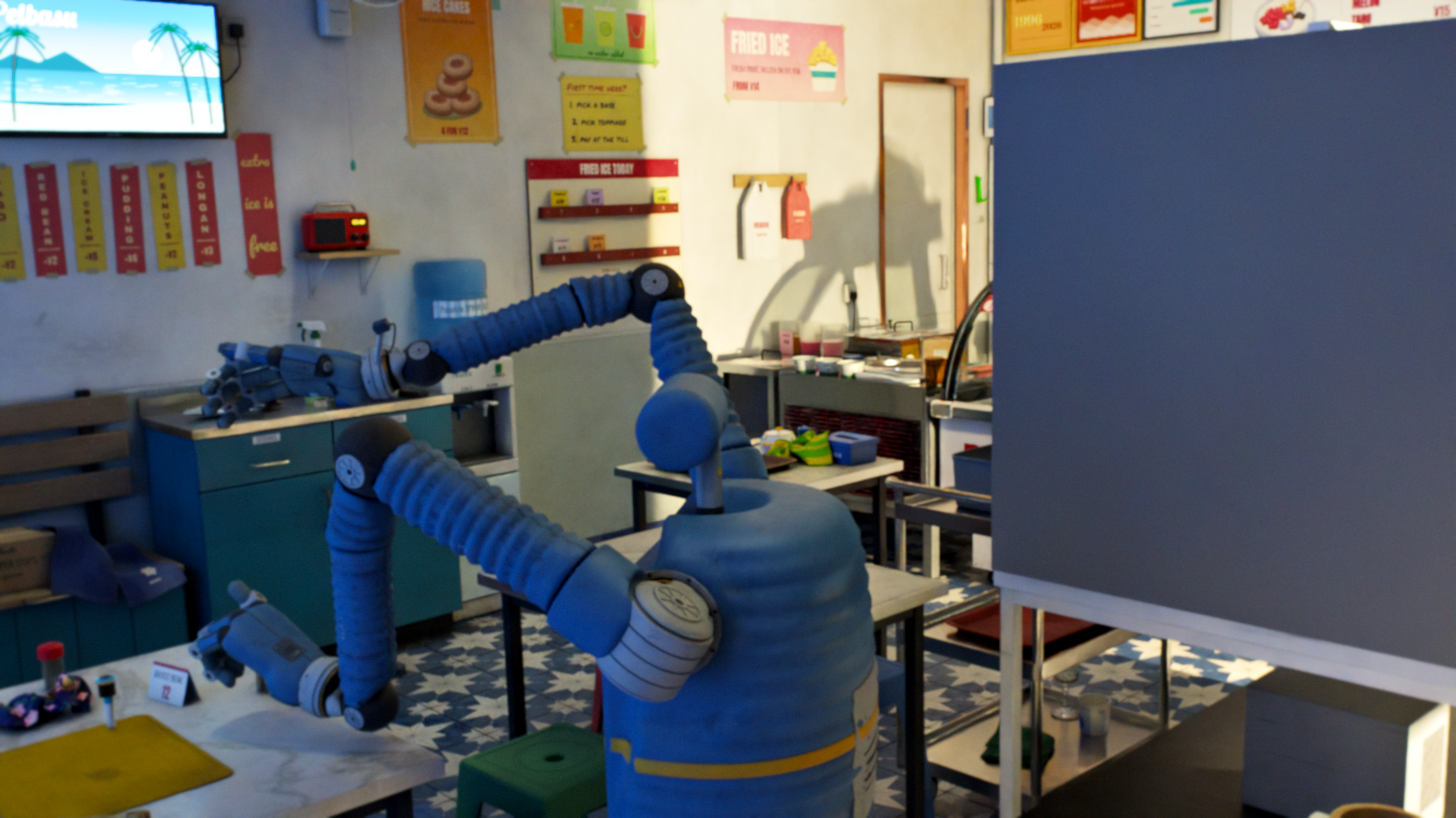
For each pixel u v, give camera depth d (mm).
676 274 2377
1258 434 2331
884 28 6780
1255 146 2270
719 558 1778
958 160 7346
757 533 1809
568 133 5514
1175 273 2402
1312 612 2303
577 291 2343
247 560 4296
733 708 1785
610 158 5662
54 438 4268
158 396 4465
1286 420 2293
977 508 3229
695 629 1677
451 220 5180
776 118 6321
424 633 4850
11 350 4160
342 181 4857
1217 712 3376
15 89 4023
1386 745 2648
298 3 4682
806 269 6558
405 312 5082
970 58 7278
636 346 5866
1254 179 2279
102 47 4179
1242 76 2271
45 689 2285
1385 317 2156
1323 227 2208
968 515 3097
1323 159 2194
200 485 4169
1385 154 2125
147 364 4447
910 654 2775
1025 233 2613
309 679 1989
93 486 4311
